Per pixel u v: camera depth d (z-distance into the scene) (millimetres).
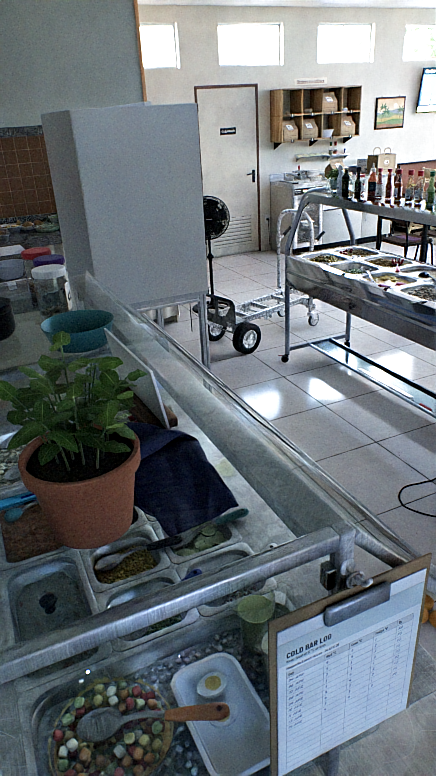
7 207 4807
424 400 3436
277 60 6969
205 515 651
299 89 6916
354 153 7824
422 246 5616
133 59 4780
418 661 995
